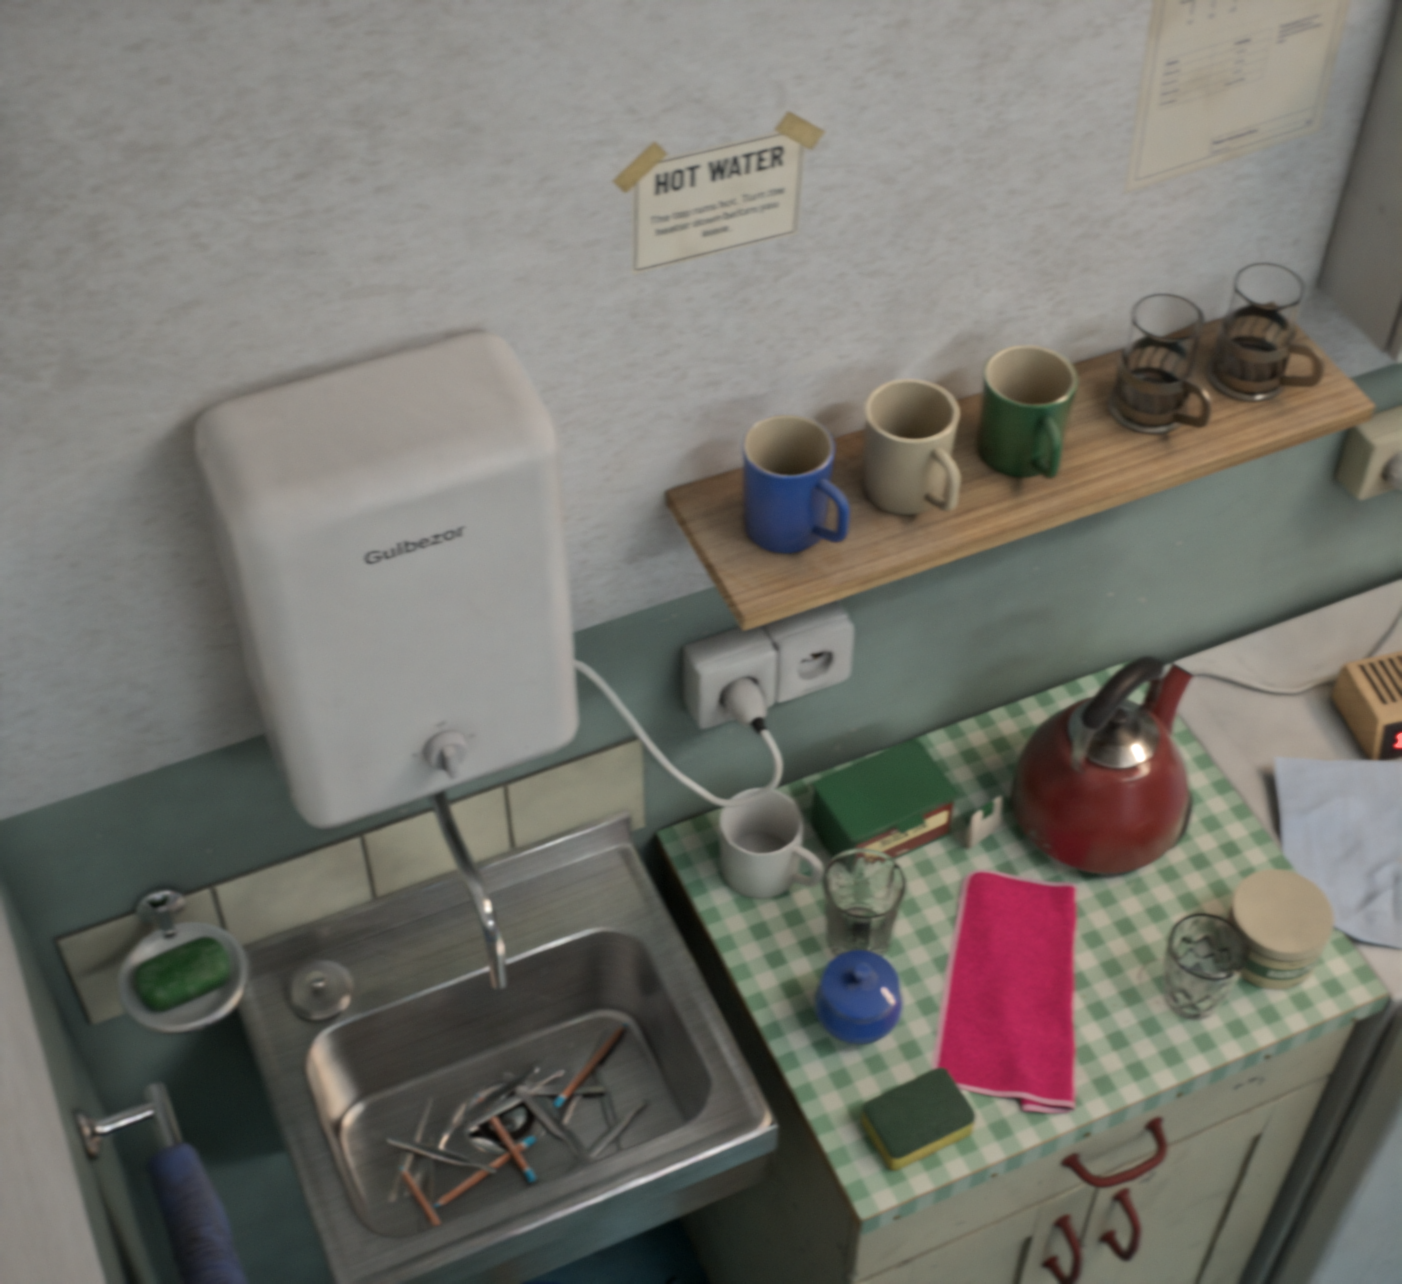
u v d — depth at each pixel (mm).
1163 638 2426
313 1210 1943
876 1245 2060
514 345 1685
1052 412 1836
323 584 1563
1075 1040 2088
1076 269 1911
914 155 1726
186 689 1801
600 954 2180
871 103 1667
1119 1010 2112
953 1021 2099
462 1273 1942
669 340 1755
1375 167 1938
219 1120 2291
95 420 1561
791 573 1814
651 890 2183
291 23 1401
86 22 1339
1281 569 2430
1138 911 2191
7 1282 1018
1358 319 2033
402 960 2125
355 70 1447
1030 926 2172
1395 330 1996
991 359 1866
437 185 1544
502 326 1666
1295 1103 2288
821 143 1674
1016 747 2332
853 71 1636
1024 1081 2045
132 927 1984
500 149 1545
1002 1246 2212
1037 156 1788
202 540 1689
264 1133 2348
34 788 1806
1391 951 2186
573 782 2121
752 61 1587
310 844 2022
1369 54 1876
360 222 1537
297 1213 2503
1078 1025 2100
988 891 2193
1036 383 1905
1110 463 1909
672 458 1858
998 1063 2067
